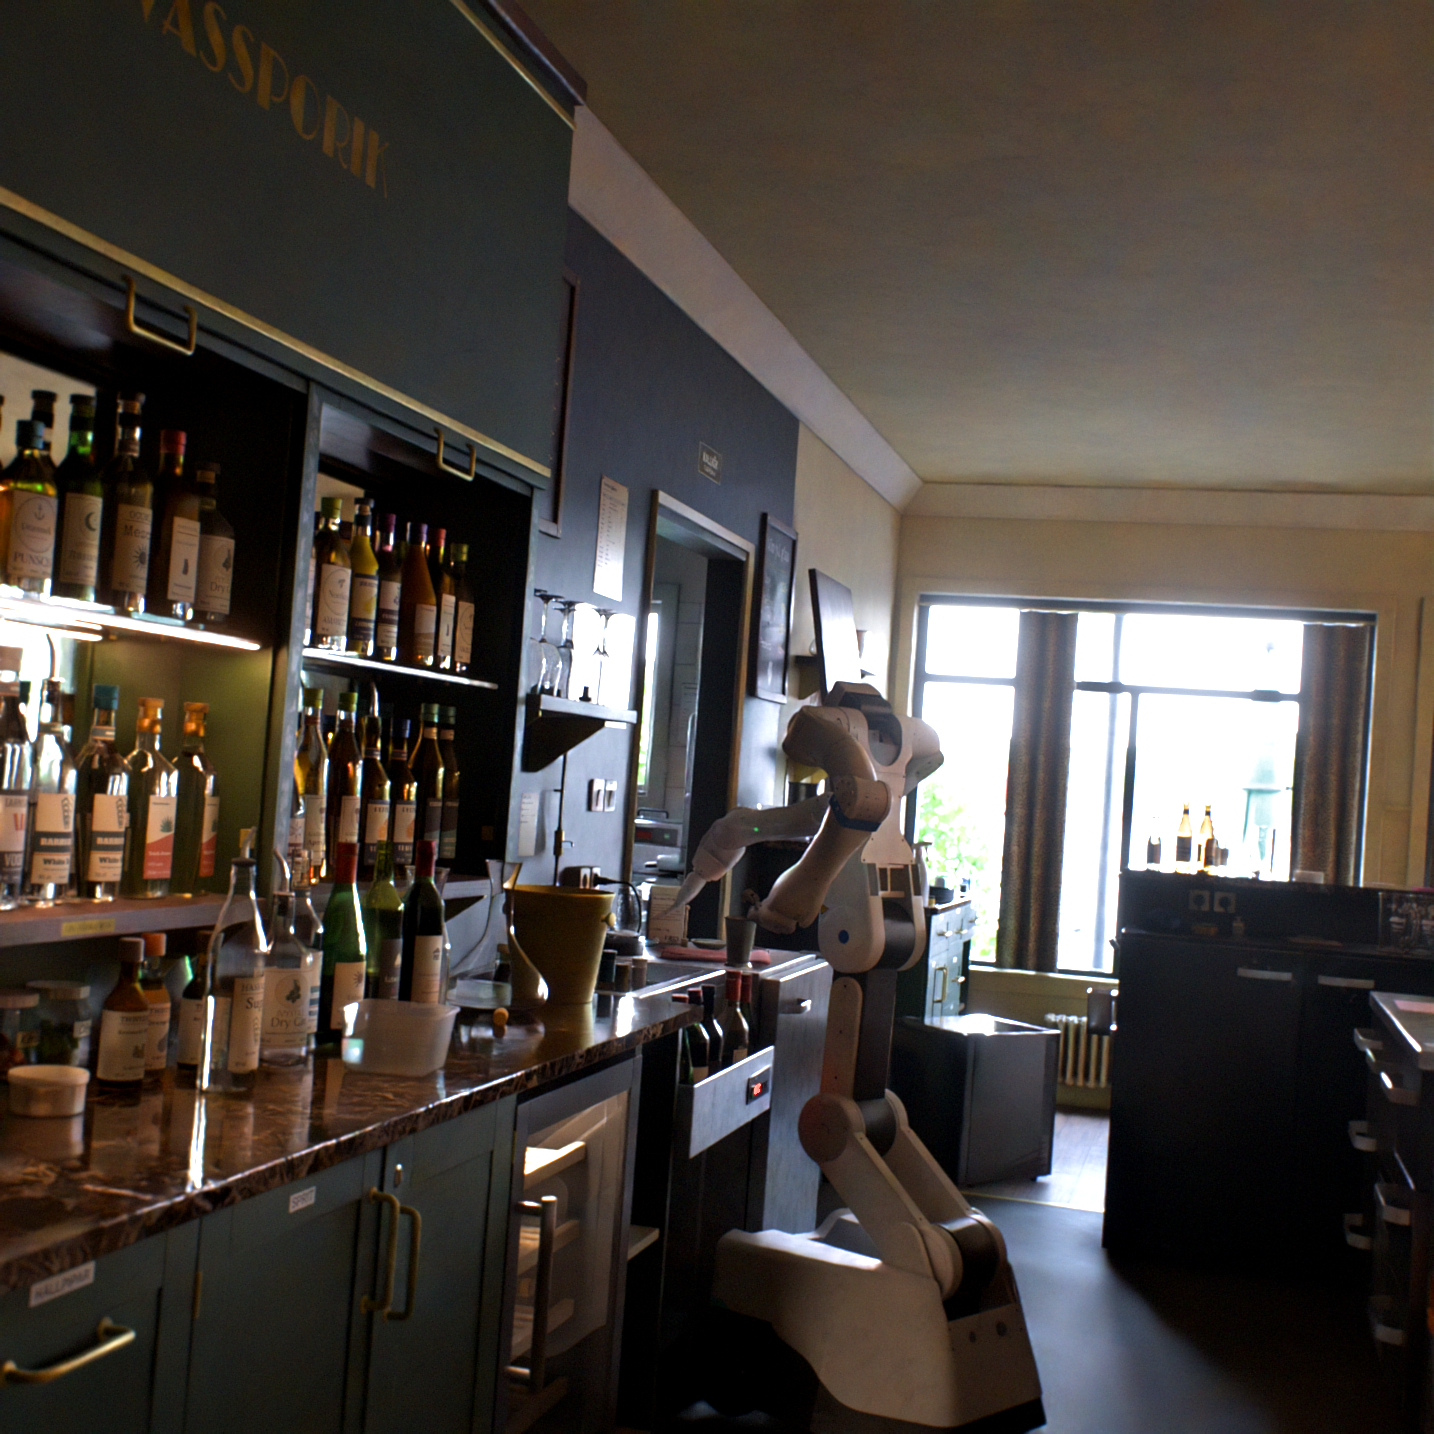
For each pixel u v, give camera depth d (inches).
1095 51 138.36
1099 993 220.88
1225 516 323.42
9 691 88.90
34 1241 61.47
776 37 140.02
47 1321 62.79
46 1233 62.55
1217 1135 214.08
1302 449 280.93
